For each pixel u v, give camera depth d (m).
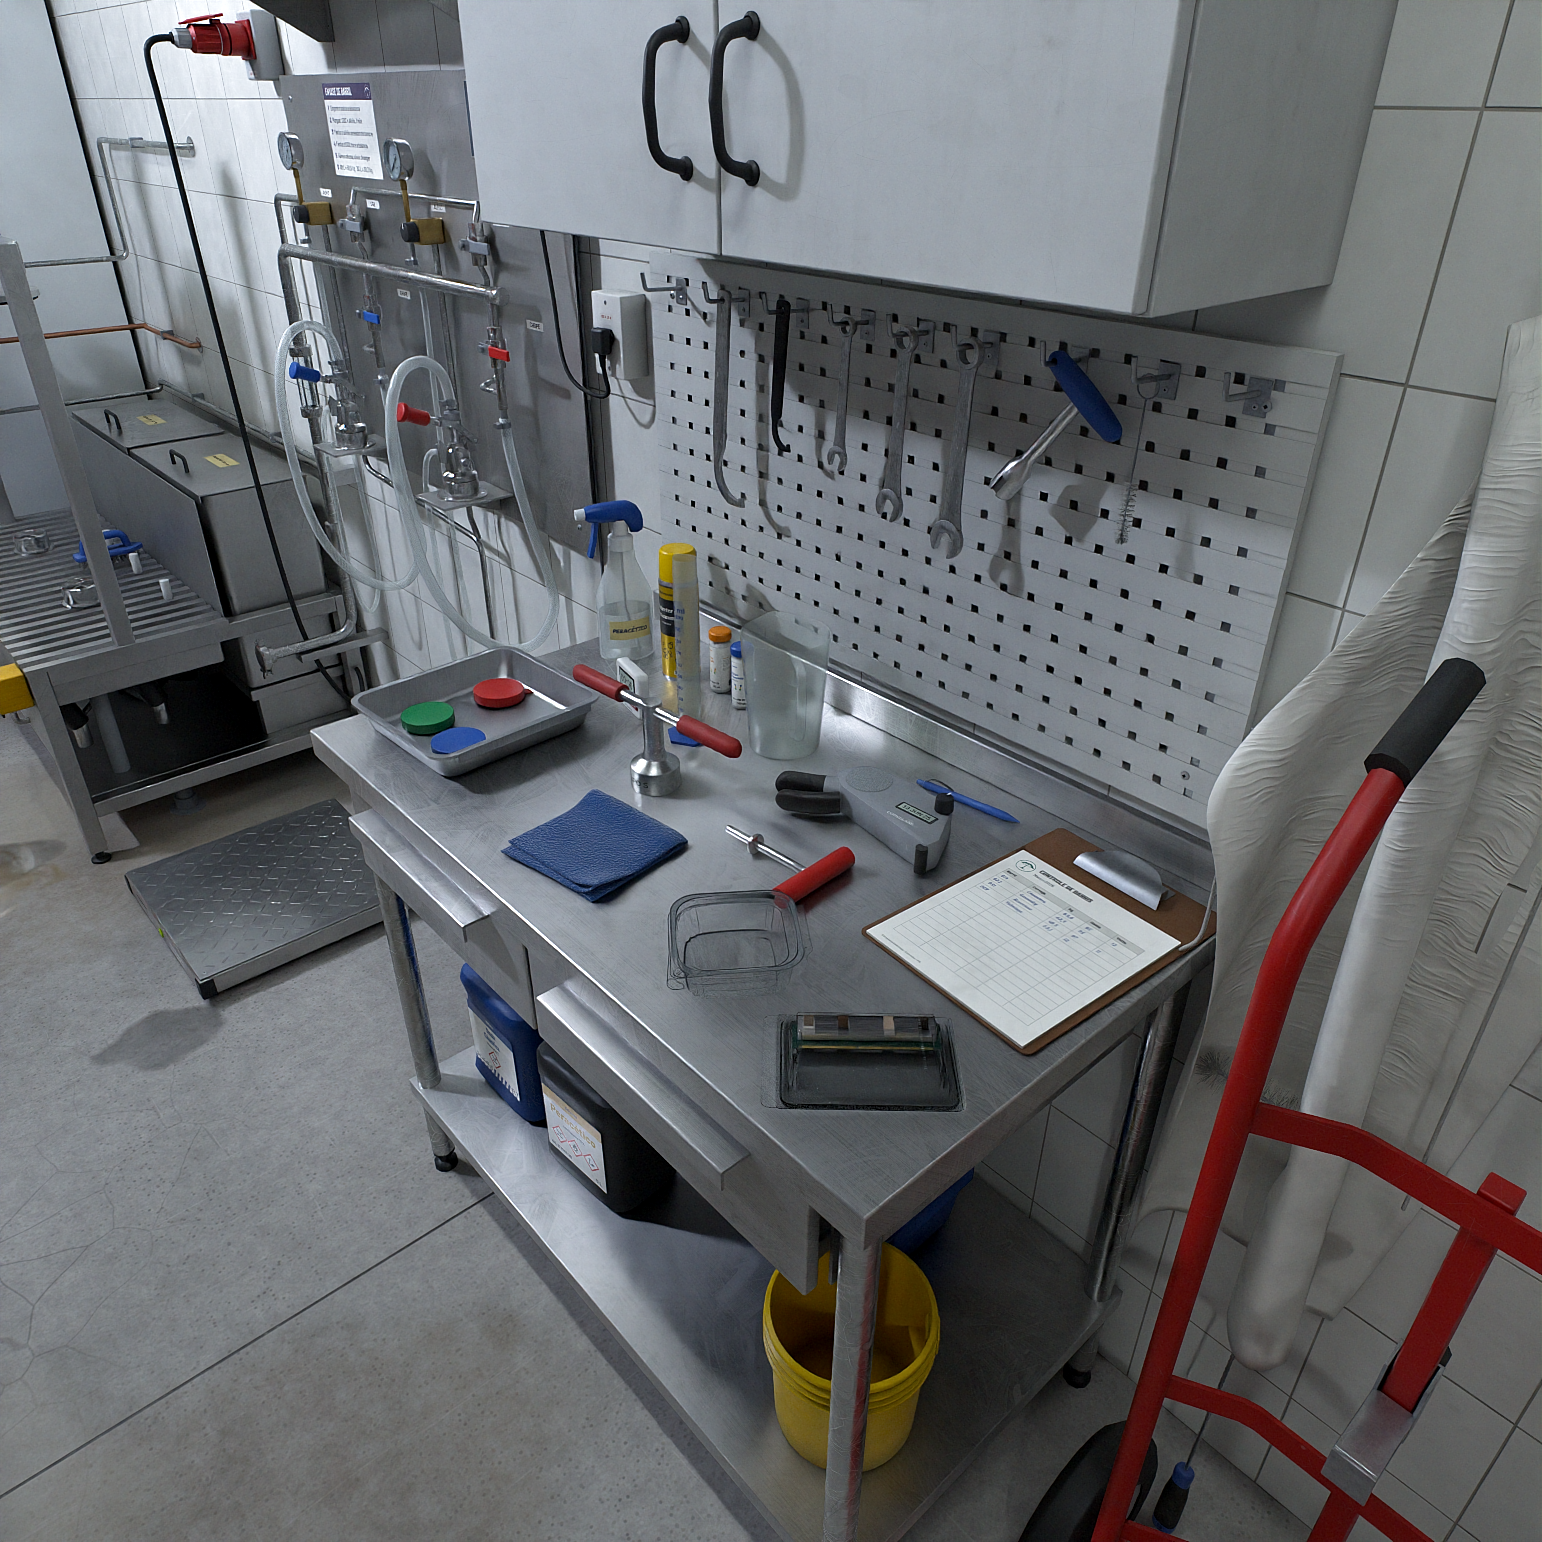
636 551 1.887
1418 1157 1.175
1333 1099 1.066
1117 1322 1.630
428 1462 1.544
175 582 2.928
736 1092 0.984
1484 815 0.999
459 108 1.781
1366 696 1.005
